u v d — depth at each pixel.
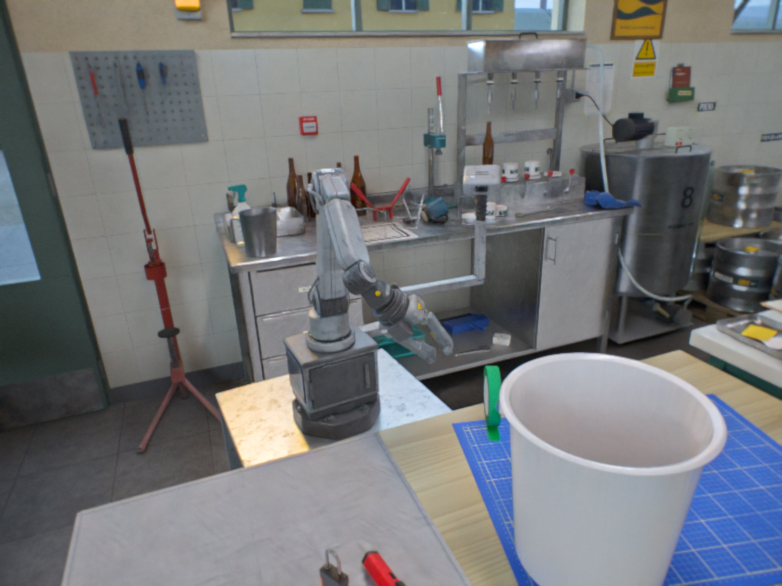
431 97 2.883
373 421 1.375
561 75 2.757
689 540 0.817
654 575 0.691
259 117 2.595
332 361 1.287
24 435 2.574
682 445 0.747
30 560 1.877
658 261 2.961
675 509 0.639
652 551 0.662
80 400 2.676
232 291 2.760
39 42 2.188
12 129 2.207
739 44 3.547
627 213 2.685
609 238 2.730
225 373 2.975
